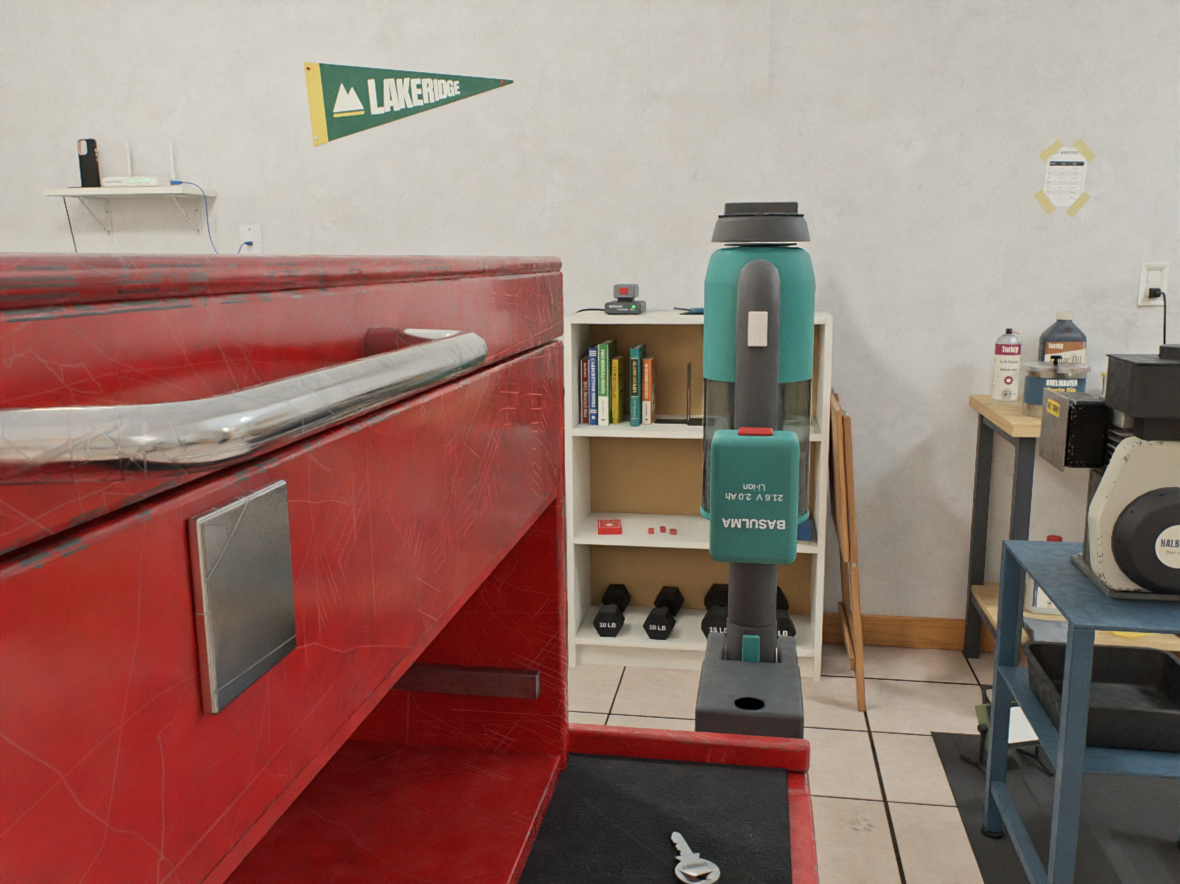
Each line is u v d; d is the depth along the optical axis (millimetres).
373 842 440
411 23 2842
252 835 198
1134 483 1496
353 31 2873
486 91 2840
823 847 1937
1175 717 1544
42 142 3090
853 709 2526
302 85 2925
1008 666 1897
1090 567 1673
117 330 150
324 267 221
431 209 2929
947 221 2705
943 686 2657
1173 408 1398
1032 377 2357
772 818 477
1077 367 2310
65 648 140
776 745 525
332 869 421
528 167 2861
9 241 3169
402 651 275
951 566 2870
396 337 239
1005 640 1889
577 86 2799
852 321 2792
